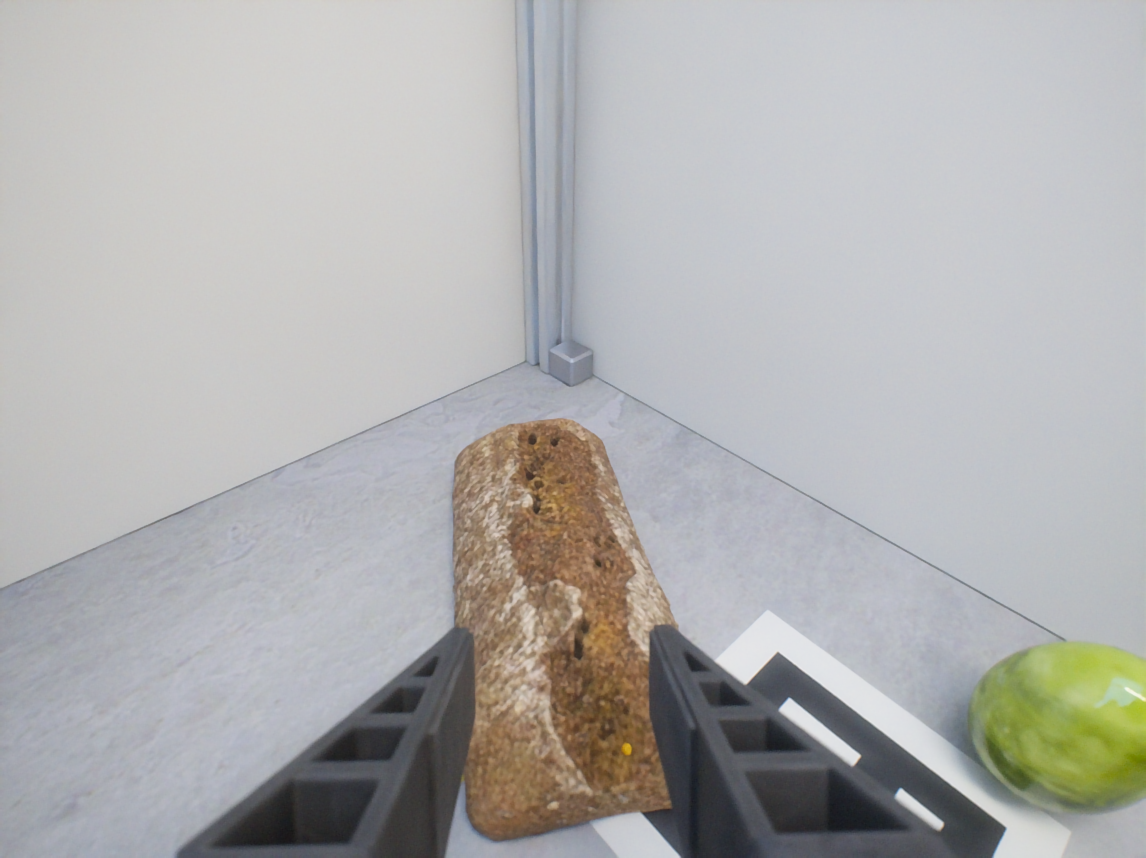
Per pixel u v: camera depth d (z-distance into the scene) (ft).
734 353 0.925
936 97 0.614
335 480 0.941
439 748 0.308
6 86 0.579
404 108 0.845
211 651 0.702
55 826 0.557
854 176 0.700
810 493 0.924
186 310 0.770
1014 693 0.539
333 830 0.258
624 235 0.994
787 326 0.840
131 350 0.747
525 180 1.019
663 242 0.941
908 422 0.768
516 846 0.551
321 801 0.257
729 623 0.745
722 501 0.918
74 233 0.661
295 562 0.810
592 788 0.536
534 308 1.152
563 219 1.051
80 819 0.562
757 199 0.799
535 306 1.151
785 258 0.803
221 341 0.815
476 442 0.911
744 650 0.714
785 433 0.914
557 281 1.125
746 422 0.961
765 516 0.894
